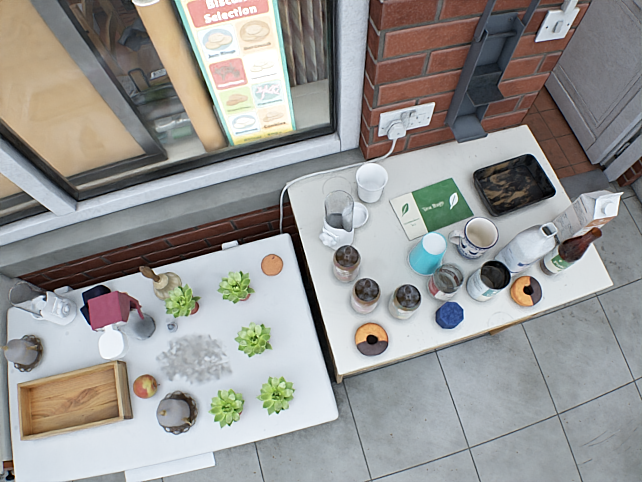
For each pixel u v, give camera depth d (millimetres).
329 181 1144
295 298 1069
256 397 914
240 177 1163
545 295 993
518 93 1046
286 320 1047
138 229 1129
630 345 1775
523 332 1831
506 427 1673
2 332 1061
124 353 839
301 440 1693
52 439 941
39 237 1116
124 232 1121
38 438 918
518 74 970
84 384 986
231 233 1353
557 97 2298
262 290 1081
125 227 1116
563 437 1640
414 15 729
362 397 1754
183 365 1010
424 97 973
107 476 1645
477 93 920
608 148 2002
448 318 935
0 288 1102
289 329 1038
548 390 1724
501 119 1147
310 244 1073
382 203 1111
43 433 899
